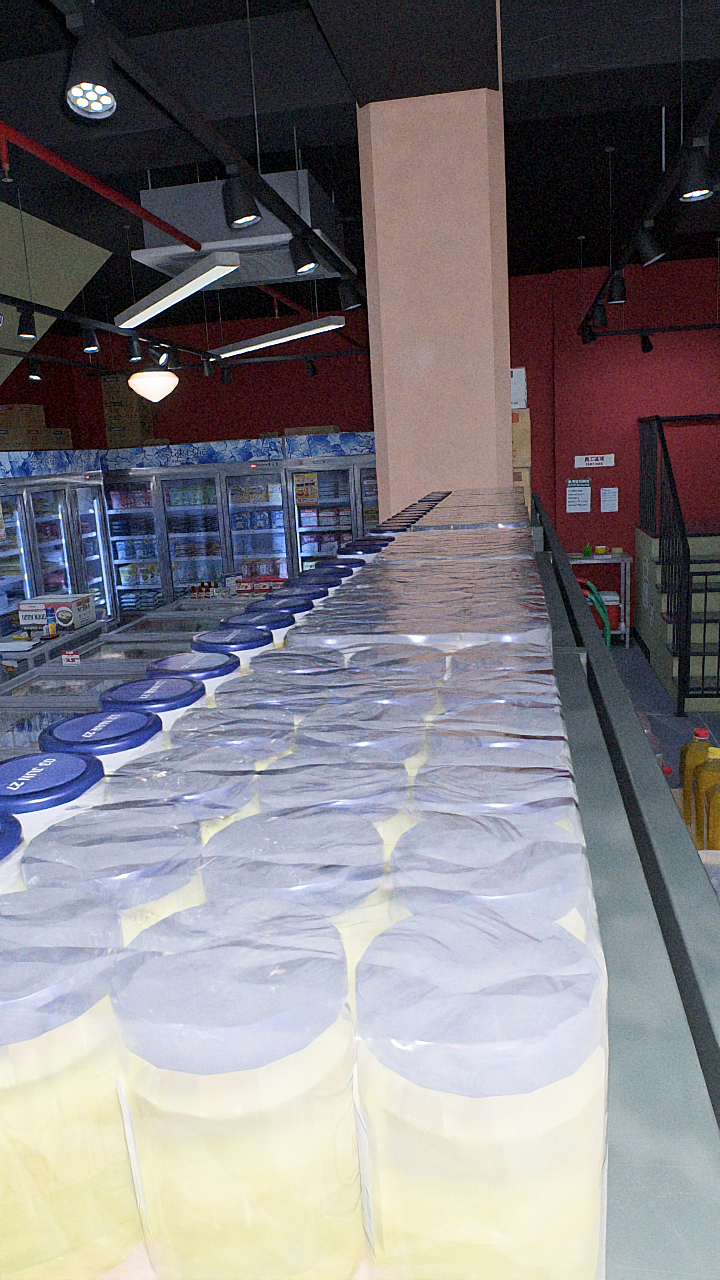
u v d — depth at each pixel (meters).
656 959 0.562
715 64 2.553
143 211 3.355
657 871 0.756
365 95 2.527
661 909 0.735
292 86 2.729
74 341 9.160
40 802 0.363
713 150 2.664
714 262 6.946
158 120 2.826
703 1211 0.373
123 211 4.745
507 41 2.592
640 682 6.353
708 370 7.150
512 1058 0.190
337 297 7.876
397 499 2.860
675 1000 0.519
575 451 7.494
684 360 7.164
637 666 6.796
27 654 4.490
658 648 6.437
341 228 4.645
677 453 7.350
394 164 2.615
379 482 2.897
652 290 7.079
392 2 1.991
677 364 7.181
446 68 2.371
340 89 2.707
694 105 3.646
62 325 8.396
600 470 7.495
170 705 0.498
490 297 2.660
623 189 4.885
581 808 0.802
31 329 4.000
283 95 2.741
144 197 4.031
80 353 9.180
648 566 6.844
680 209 3.220
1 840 0.322
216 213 3.992
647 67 2.559
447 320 2.698
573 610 1.880
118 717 0.471
